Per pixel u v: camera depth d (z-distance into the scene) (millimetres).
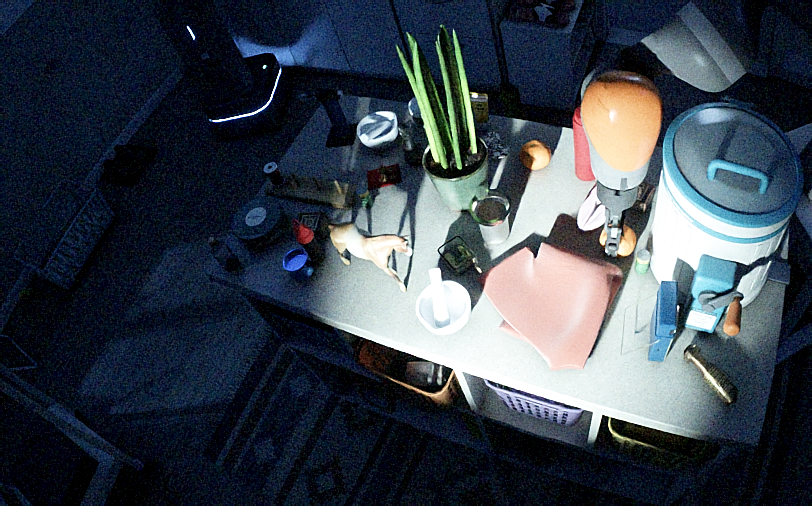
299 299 1184
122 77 3213
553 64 2354
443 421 1768
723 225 737
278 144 2925
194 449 2043
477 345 1025
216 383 2194
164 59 3473
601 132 804
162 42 3413
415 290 1126
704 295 805
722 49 663
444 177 1111
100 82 3073
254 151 2946
